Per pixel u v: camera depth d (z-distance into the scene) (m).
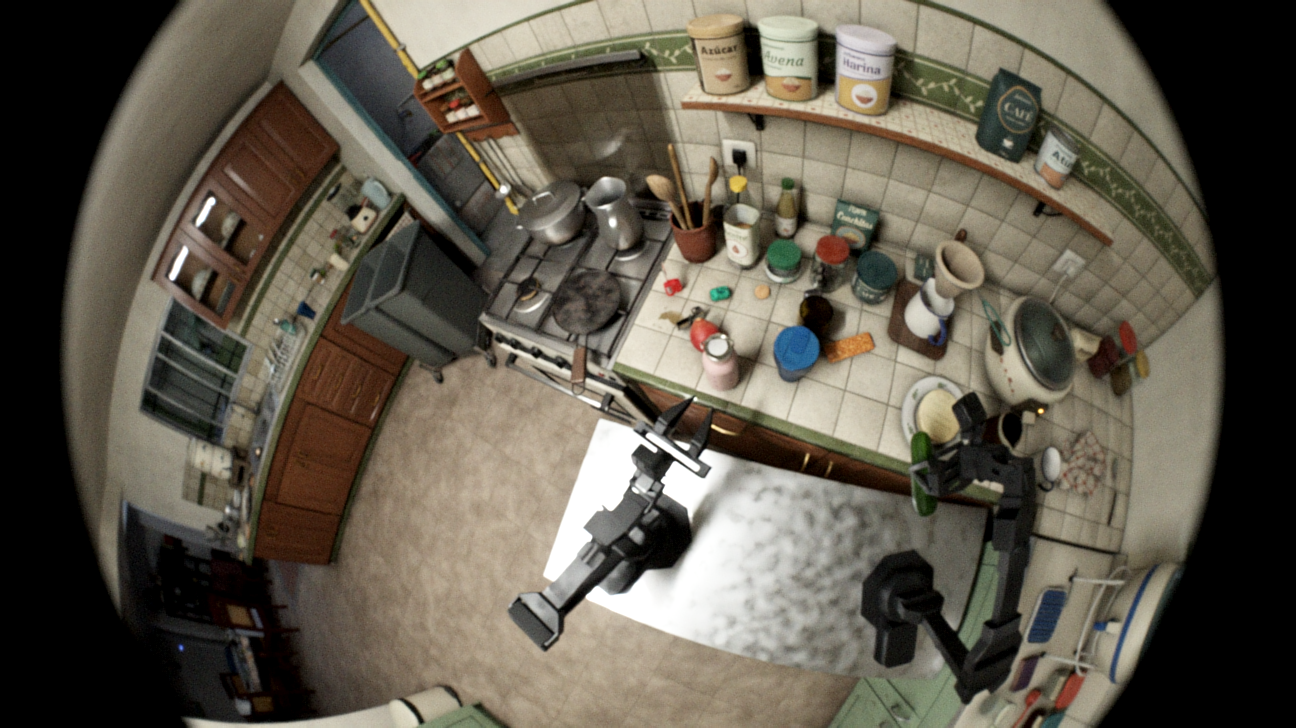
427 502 1.901
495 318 1.122
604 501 0.898
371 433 2.149
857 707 0.762
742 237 0.774
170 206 0.547
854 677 0.965
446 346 1.952
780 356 0.646
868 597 0.608
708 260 0.929
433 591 1.644
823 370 0.734
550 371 1.254
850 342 0.725
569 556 0.858
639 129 0.861
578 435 1.816
